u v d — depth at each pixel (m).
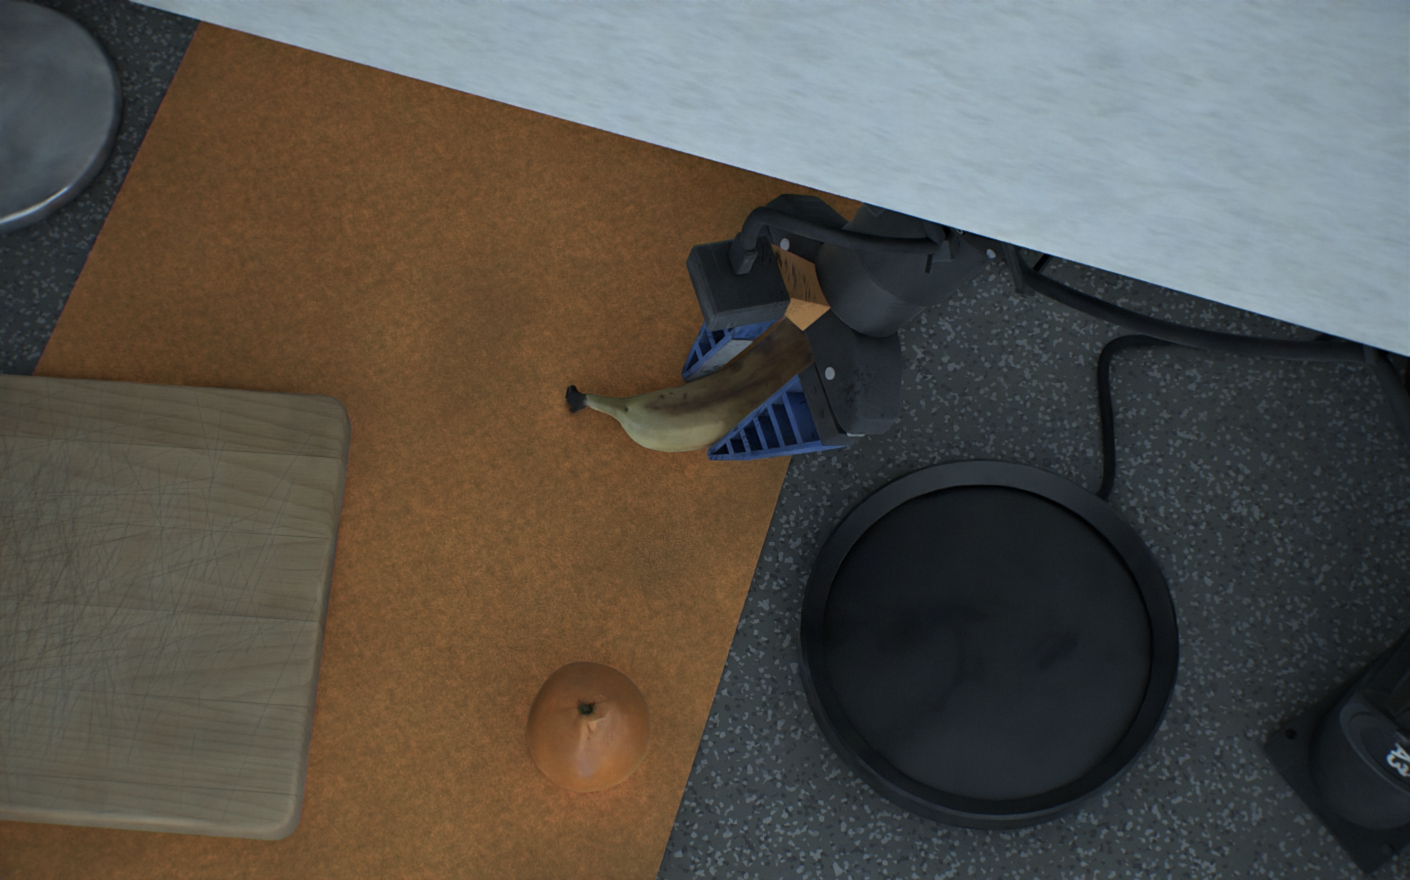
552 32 0.532
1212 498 1.127
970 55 0.489
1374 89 0.455
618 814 1.055
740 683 1.084
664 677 1.082
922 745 1.057
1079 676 1.072
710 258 0.984
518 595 1.097
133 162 1.191
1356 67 0.451
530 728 1.036
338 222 1.177
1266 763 1.073
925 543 1.097
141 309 1.155
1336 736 1.025
